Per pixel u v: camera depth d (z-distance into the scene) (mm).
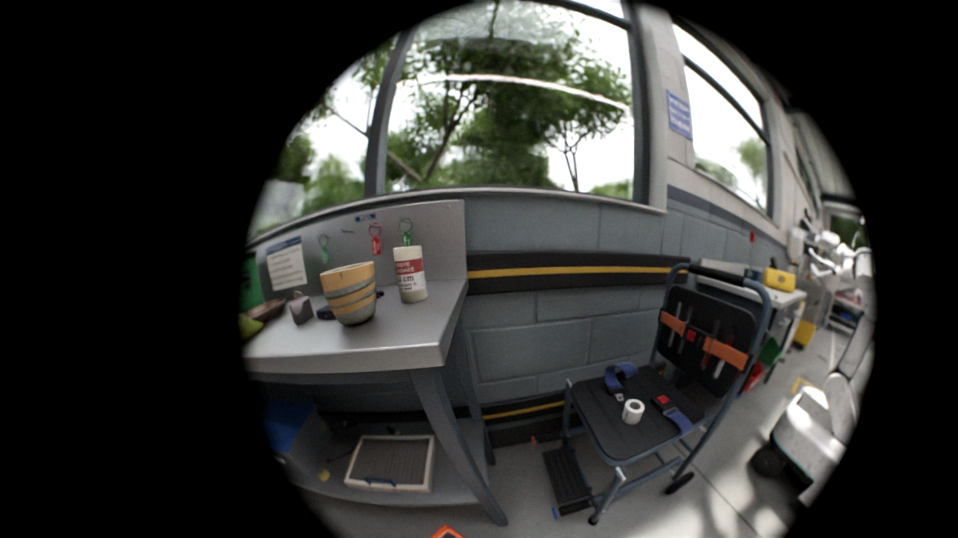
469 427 627
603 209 636
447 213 454
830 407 339
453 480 431
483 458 519
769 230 1131
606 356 869
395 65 262
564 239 631
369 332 206
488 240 555
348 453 384
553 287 648
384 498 308
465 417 709
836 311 2654
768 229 1118
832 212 2246
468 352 651
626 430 482
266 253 228
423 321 249
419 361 196
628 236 703
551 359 774
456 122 3390
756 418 886
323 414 473
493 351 681
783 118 816
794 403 536
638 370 740
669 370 1111
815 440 320
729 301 764
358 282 202
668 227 751
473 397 611
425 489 362
